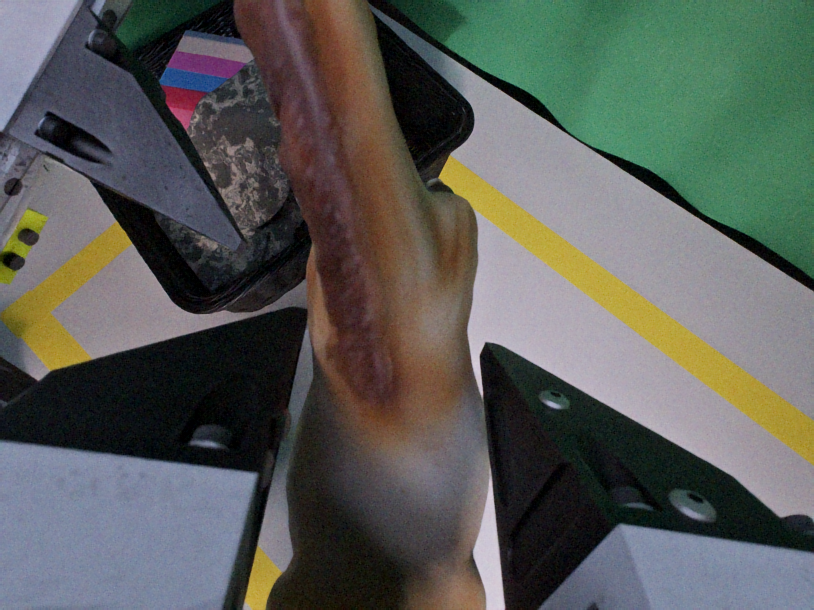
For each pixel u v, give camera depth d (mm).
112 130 143
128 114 144
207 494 53
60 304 555
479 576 109
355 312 87
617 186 578
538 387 104
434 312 98
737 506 76
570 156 595
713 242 549
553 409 95
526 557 86
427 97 548
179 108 497
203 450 61
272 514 472
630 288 534
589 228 561
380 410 100
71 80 140
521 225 566
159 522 50
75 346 537
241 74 507
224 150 513
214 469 56
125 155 144
